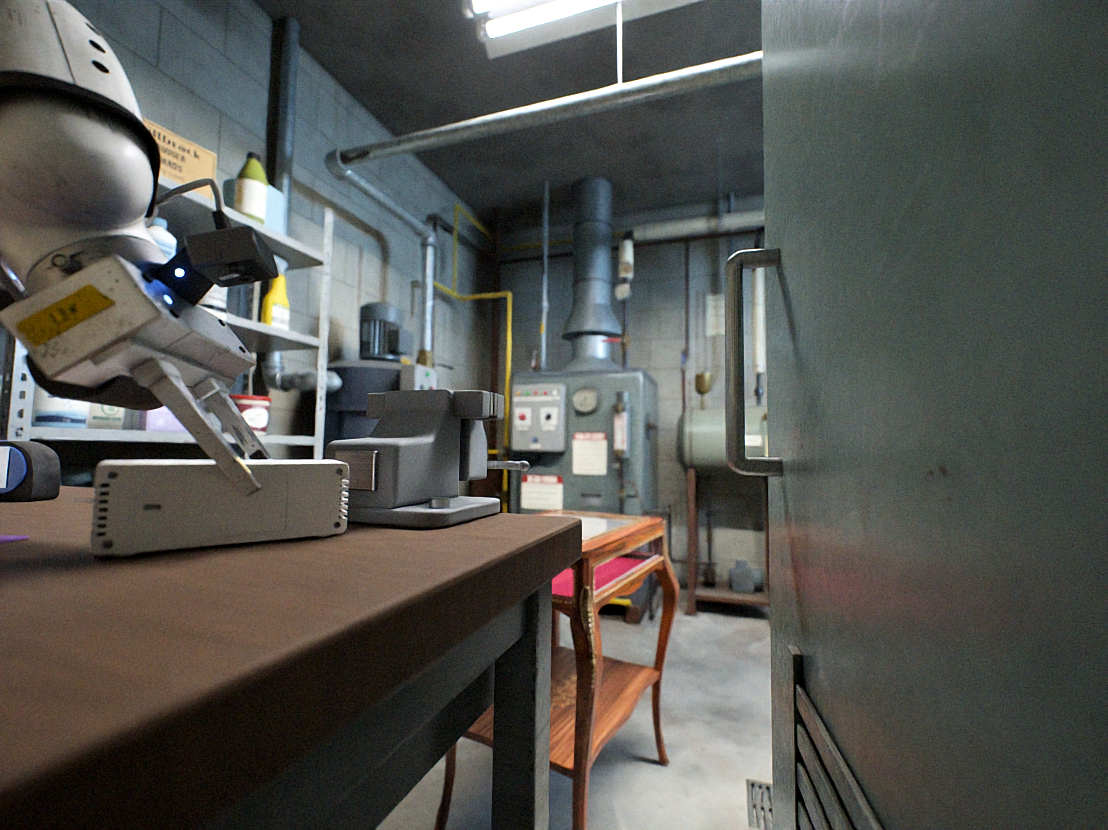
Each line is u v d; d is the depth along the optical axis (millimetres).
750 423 2876
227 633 170
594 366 3084
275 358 1993
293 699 158
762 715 1799
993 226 194
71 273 291
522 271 4026
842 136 364
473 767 1482
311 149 2294
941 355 231
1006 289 186
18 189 273
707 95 2512
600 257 3246
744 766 1505
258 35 2036
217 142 1868
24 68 271
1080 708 153
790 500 523
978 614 204
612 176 3266
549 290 3935
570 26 1728
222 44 1890
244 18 1977
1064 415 159
